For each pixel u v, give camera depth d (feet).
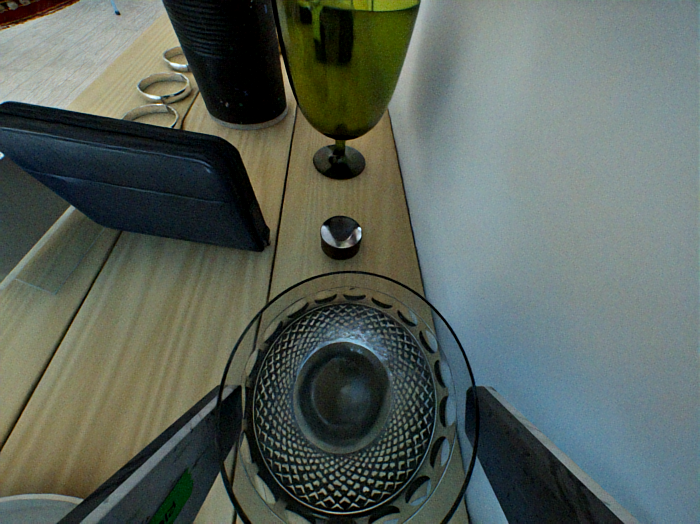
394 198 0.868
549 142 0.303
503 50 0.387
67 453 0.446
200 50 0.759
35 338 0.533
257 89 0.878
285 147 0.948
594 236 0.250
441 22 0.613
